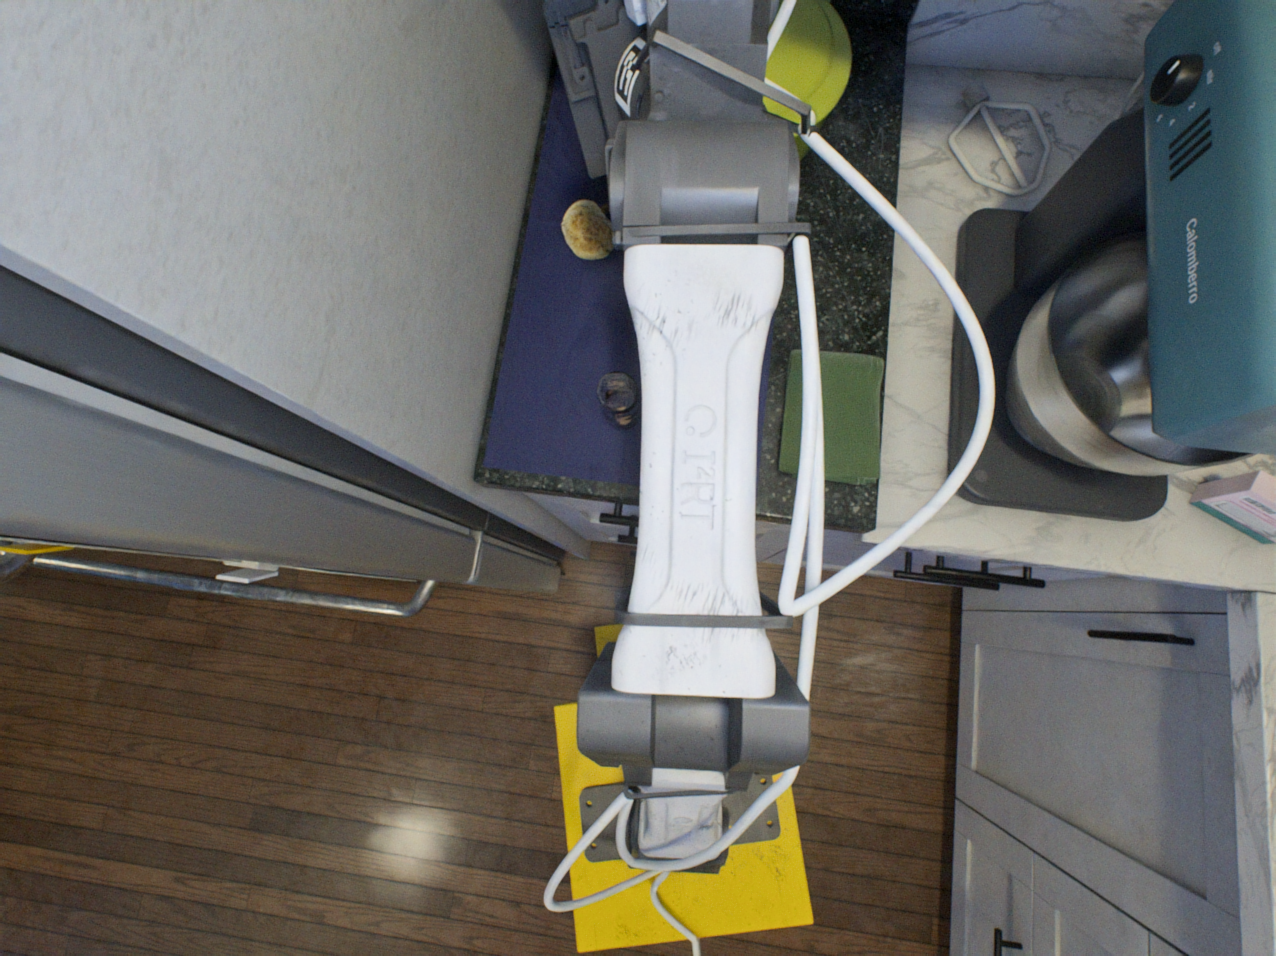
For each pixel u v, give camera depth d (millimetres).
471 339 613
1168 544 665
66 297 242
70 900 1454
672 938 607
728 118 277
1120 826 853
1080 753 951
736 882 614
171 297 269
